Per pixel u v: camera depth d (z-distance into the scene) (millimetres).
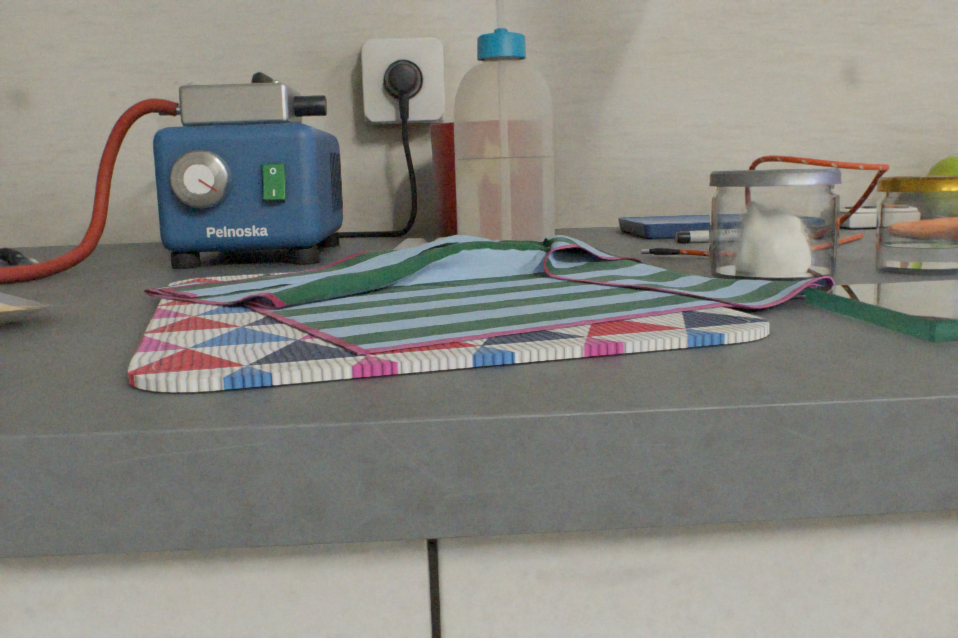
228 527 244
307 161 649
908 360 294
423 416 245
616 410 245
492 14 946
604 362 305
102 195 685
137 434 238
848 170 996
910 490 254
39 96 933
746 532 275
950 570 281
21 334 397
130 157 949
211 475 241
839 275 516
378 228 977
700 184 989
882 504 254
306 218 655
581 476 247
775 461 250
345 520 246
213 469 241
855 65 977
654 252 641
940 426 251
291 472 242
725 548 275
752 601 279
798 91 978
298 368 289
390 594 271
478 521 248
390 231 925
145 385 282
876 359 297
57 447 238
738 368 290
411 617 273
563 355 310
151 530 243
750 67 971
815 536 276
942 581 281
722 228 806
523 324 351
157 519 242
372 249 783
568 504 249
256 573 268
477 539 270
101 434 238
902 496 254
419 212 977
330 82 948
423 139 964
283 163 647
